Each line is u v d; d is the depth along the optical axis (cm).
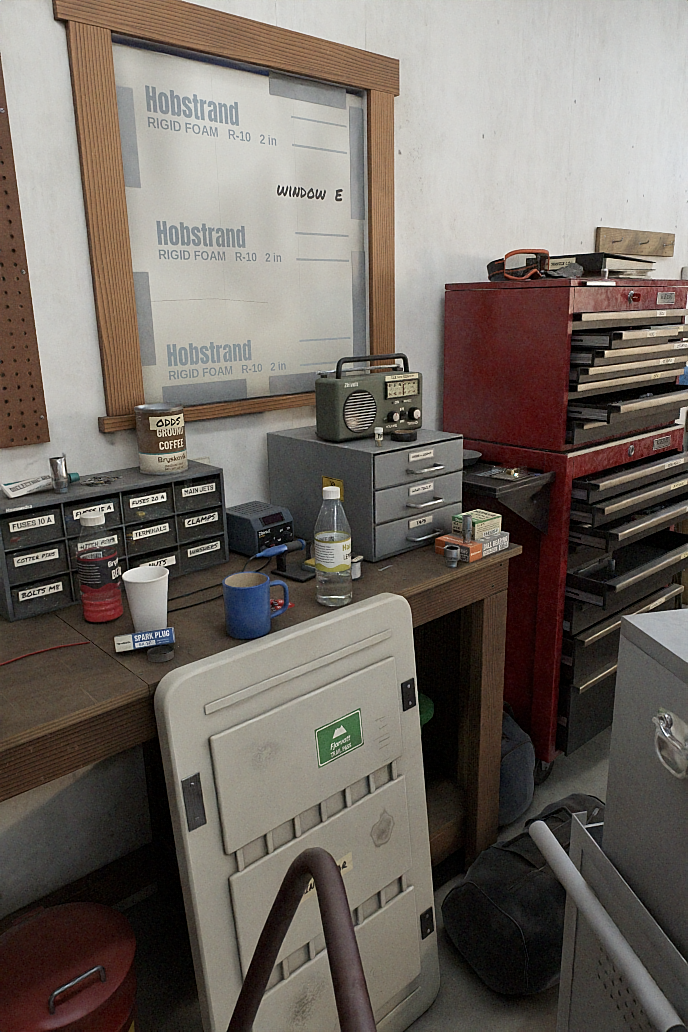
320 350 199.2
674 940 87.6
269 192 179.7
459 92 213.5
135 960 175.2
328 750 133.7
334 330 201.1
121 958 134.5
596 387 202.0
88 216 149.8
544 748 223.7
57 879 175.4
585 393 203.7
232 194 173.2
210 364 177.9
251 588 126.1
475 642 177.6
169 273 166.6
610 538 198.2
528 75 231.7
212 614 139.7
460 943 167.3
